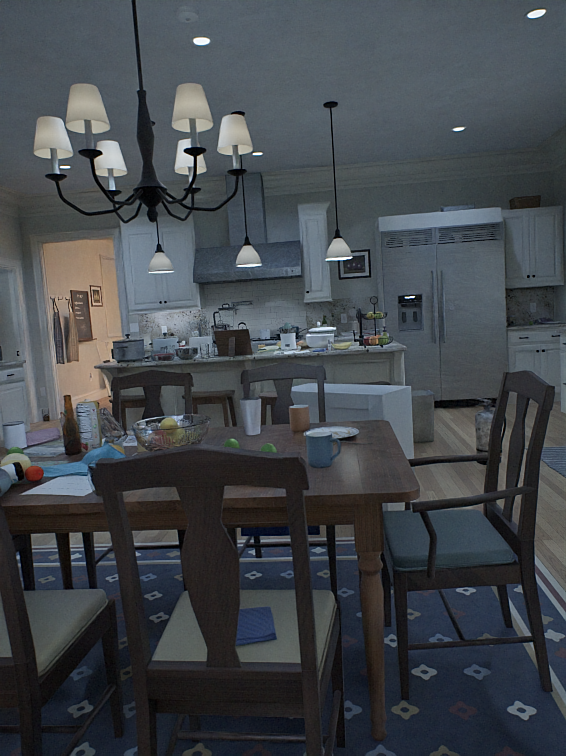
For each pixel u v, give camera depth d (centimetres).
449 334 672.6
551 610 228.5
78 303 940.0
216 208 199.3
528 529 176.1
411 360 680.1
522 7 351.9
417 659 202.7
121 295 774.6
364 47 391.5
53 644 142.4
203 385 507.0
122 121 502.5
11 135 519.3
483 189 717.1
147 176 192.5
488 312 665.6
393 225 674.4
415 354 678.9
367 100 491.3
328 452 176.6
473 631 217.6
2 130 505.0
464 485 393.8
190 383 291.8
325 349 476.9
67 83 417.3
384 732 165.6
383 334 478.5
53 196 758.6
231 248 719.2
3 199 731.3
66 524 167.6
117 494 114.8
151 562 300.0
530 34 388.6
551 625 218.1
